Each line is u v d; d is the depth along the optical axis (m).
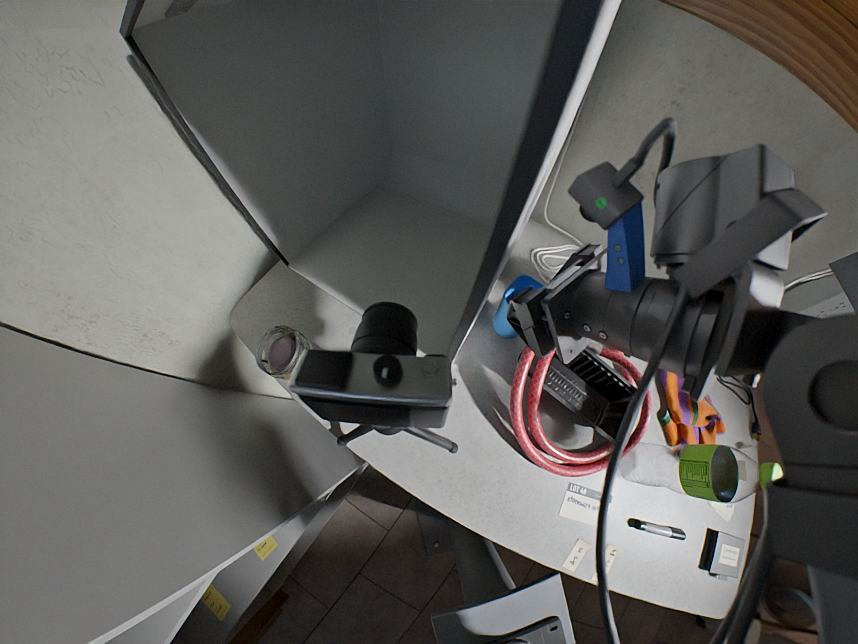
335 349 0.332
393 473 0.256
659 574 0.163
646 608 0.456
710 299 0.076
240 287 0.375
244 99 0.184
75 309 0.130
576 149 0.322
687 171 0.072
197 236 0.258
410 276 0.392
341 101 0.301
